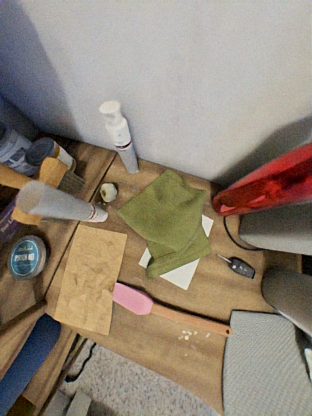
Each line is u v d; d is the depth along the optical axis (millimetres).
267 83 93
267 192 125
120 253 237
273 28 69
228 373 163
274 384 161
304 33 68
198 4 70
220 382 163
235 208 192
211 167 250
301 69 78
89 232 252
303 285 151
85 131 289
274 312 195
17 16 111
